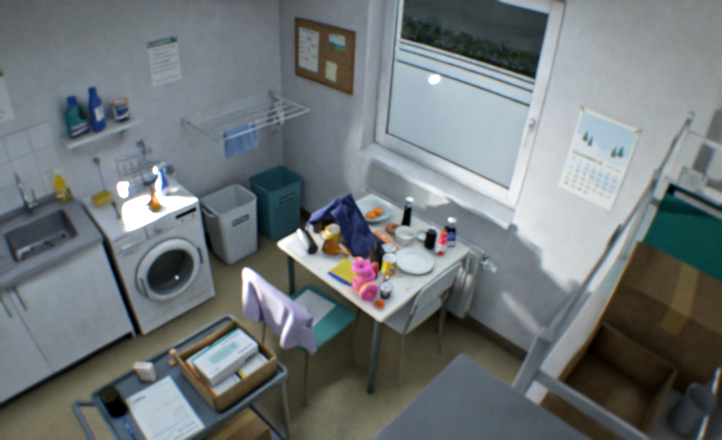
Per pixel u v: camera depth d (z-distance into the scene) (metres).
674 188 1.022
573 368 0.937
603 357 0.955
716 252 0.932
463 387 0.663
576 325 1.058
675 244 1.007
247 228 3.508
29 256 2.354
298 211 3.862
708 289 0.877
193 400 1.702
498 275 2.783
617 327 0.942
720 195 1.654
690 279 0.904
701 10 1.431
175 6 2.650
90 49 2.387
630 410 0.849
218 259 3.611
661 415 0.836
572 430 0.597
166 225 2.674
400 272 2.482
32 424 2.276
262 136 3.699
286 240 2.663
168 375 1.787
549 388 0.678
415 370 2.834
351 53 2.900
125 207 2.674
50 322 2.342
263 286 2.231
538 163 2.289
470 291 2.890
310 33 3.089
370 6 2.652
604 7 1.721
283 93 3.610
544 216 2.386
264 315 2.345
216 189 3.598
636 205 1.009
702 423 0.809
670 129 1.725
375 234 2.733
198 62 2.968
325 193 3.743
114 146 2.793
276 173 3.871
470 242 2.846
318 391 2.681
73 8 2.197
